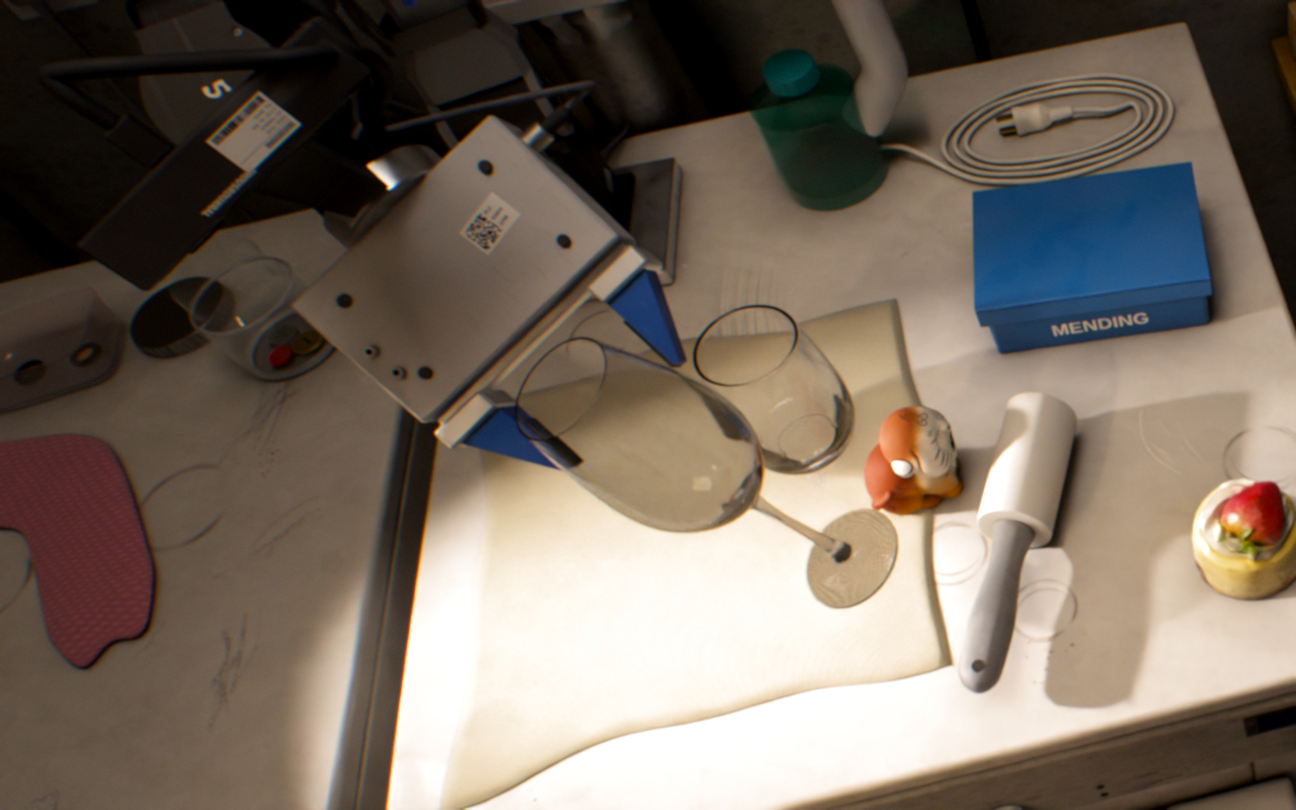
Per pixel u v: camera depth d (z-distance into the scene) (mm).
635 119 1048
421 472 906
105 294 980
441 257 539
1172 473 832
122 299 975
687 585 801
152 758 749
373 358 539
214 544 836
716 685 760
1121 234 876
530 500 843
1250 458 836
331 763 742
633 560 813
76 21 942
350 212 512
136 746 754
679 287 948
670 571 807
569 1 911
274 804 729
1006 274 860
